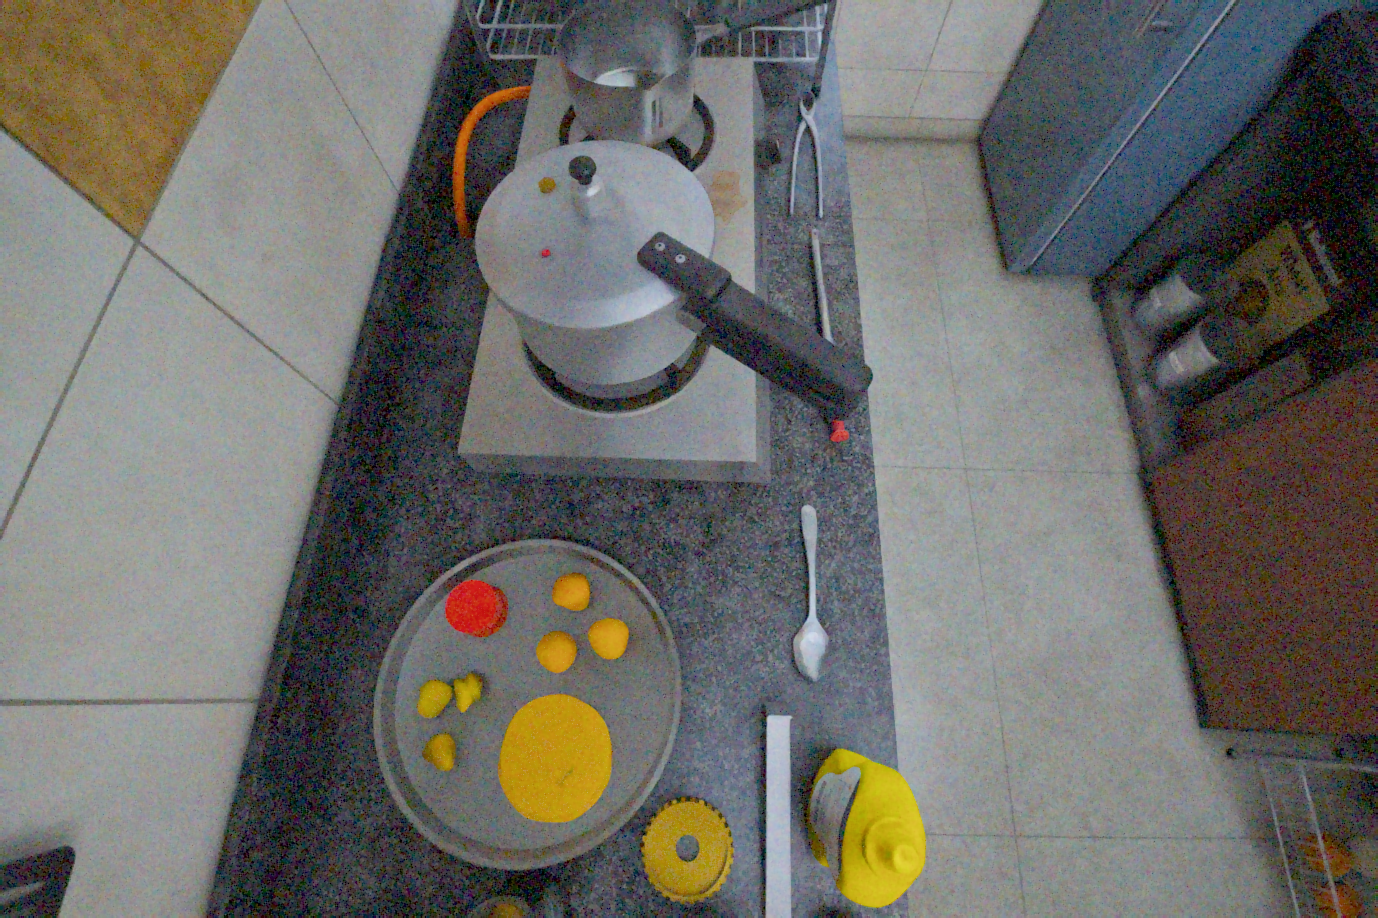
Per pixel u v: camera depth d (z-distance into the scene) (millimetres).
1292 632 1077
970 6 1584
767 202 817
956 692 1337
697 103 763
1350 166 1240
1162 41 1120
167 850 428
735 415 602
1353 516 976
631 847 534
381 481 669
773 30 813
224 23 458
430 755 543
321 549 580
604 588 619
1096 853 1214
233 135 475
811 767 558
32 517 335
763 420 636
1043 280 1760
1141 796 1252
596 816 541
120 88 377
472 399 612
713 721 574
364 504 654
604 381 555
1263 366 1500
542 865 511
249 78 488
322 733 572
